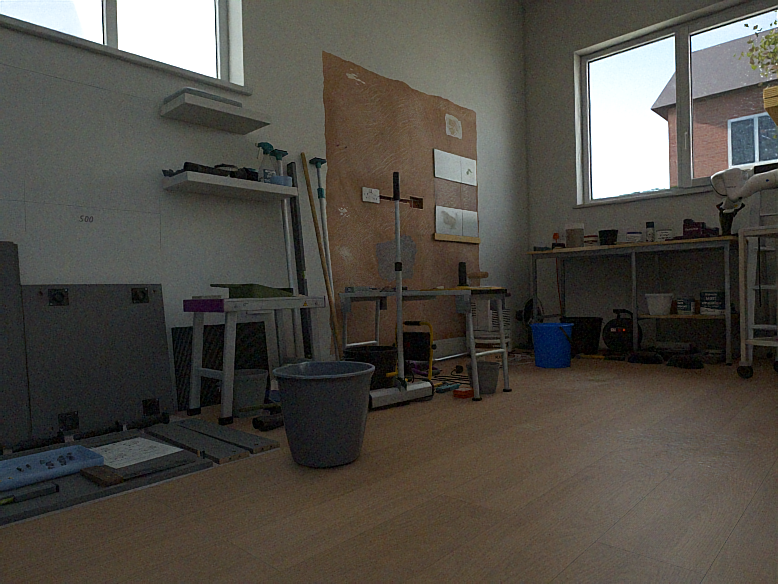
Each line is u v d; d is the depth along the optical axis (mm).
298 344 2673
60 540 1108
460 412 2169
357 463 1556
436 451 1652
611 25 4188
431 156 3727
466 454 1614
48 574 971
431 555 1004
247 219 2648
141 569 980
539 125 4627
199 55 2648
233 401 2165
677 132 4007
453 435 1828
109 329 2111
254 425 2007
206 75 2461
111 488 1349
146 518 1207
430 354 2705
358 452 1572
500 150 4396
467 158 4032
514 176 4556
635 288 3569
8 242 1888
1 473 1475
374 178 3309
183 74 2382
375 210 3312
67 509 1265
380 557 1002
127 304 2178
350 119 3167
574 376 2967
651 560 965
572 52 4409
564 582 900
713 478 1362
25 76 1971
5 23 1904
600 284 4298
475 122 4133
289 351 2823
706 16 3857
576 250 3810
